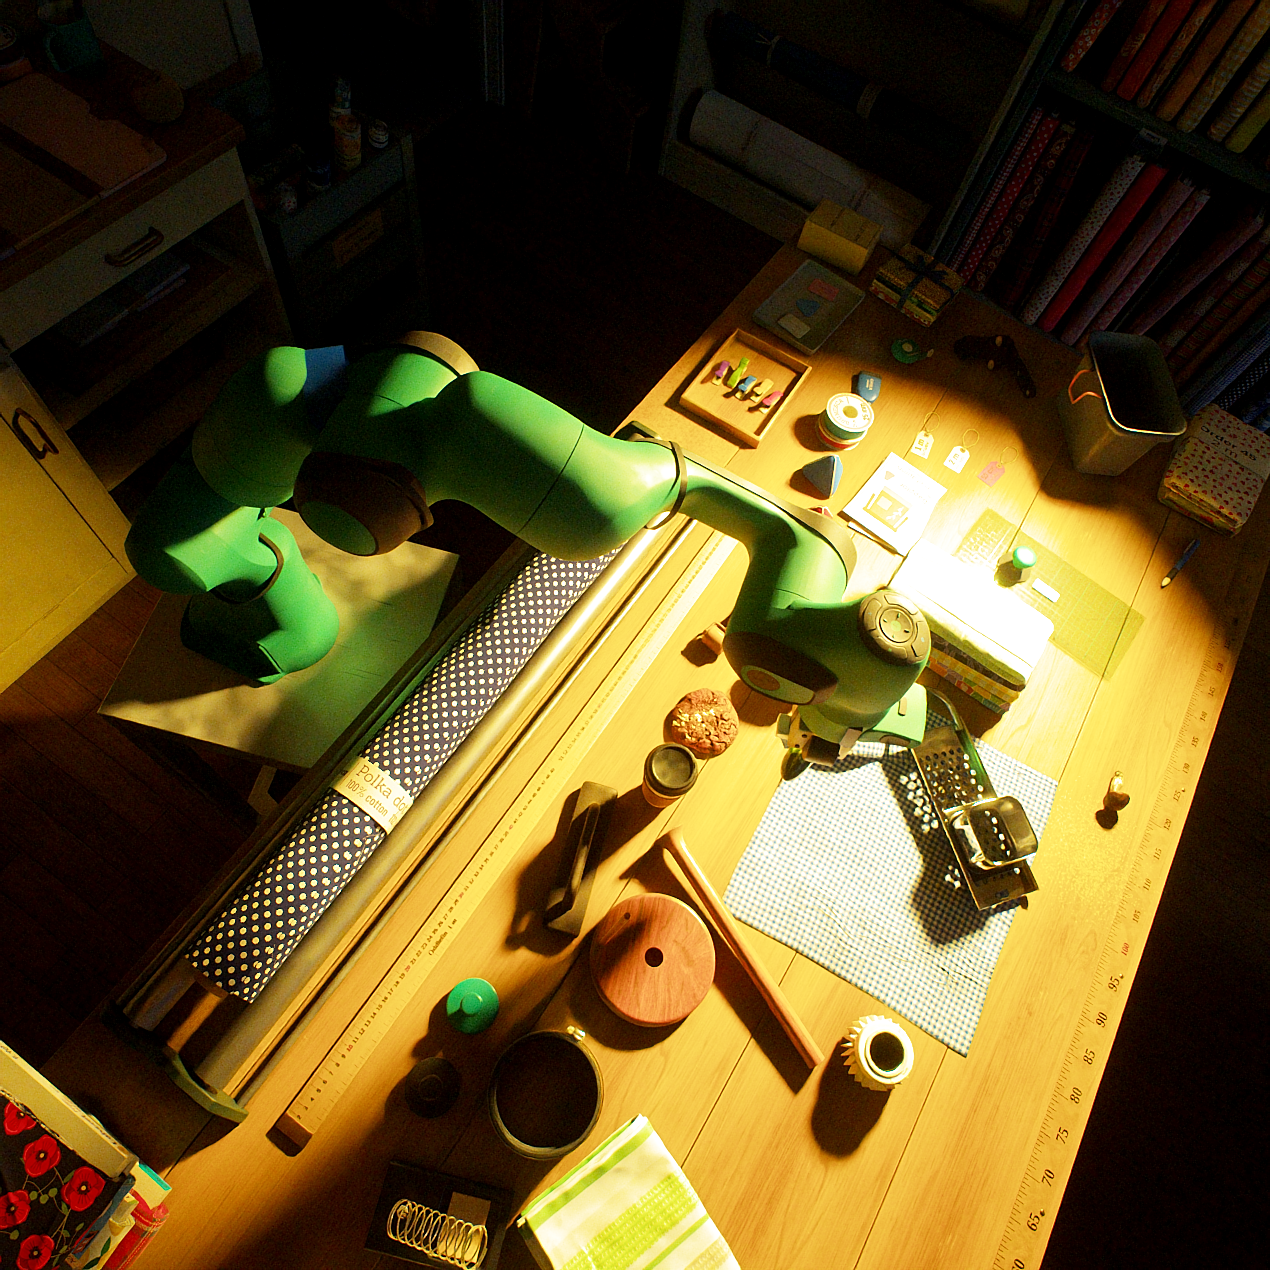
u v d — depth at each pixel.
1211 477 1.392
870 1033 0.956
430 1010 0.955
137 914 1.758
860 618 0.717
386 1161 0.886
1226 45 2.079
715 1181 0.916
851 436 1.370
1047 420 1.486
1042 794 1.167
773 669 0.750
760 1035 0.987
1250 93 2.027
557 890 1.014
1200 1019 1.939
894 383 1.477
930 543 1.218
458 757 1.030
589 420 2.483
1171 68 2.074
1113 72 2.138
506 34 2.872
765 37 2.595
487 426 0.650
